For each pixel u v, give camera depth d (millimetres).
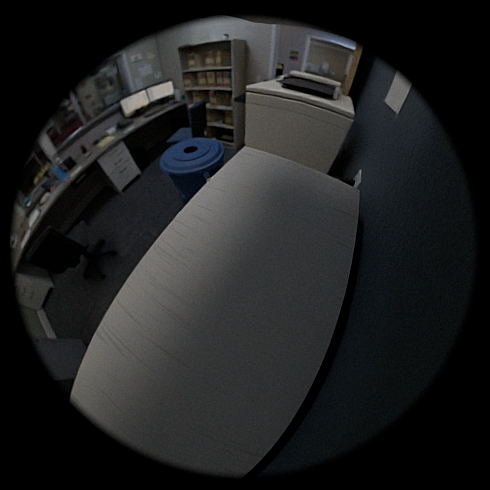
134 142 2163
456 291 57
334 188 290
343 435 73
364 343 144
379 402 73
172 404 130
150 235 1641
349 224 250
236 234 236
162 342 166
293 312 187
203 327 178
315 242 232
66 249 865
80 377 122
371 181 313
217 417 127
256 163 317
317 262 218
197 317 183
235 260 218
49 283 1219
